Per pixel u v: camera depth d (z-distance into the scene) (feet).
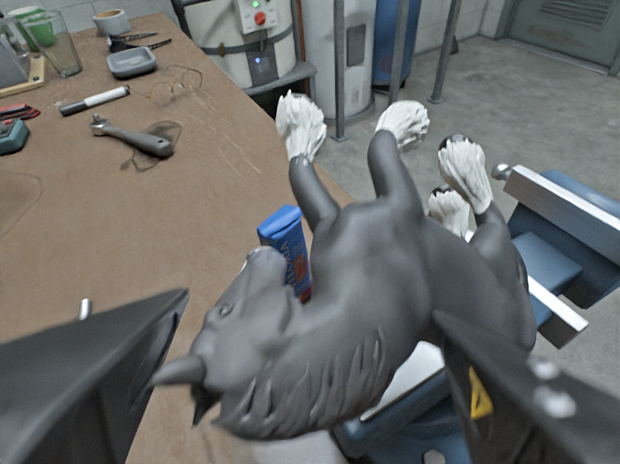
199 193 1.527
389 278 0.296
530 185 0.837
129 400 0.218
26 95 2.498
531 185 0.835
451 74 8.423
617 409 0.187
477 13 9.525
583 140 6.155
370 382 0.269
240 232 1.336
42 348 0.190
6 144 1.881
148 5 5.930
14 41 2.567
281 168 1.598
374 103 7.574
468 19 9.506
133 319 0.239
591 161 5.748
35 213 1.538
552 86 7.569
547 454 0.171
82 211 1.517
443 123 6.960
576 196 0.774
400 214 0.323
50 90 2.521
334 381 0.256
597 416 0.178
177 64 2.643
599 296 0.816
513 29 9.348
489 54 9.010
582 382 0.213
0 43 2.368
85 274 1.262
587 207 0.749
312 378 0.257
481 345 0.254
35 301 1.198
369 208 0.321
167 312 0.264
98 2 5.594
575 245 0.811
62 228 1.451
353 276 0.288
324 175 1.532
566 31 8.284
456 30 9.548
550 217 0.825
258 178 1.562
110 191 1.599
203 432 0.865
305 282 1.018
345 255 0.296
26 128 2.040
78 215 1.500
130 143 1.885
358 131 7.050
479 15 9.604
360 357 0.266
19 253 1.371
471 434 0.235
